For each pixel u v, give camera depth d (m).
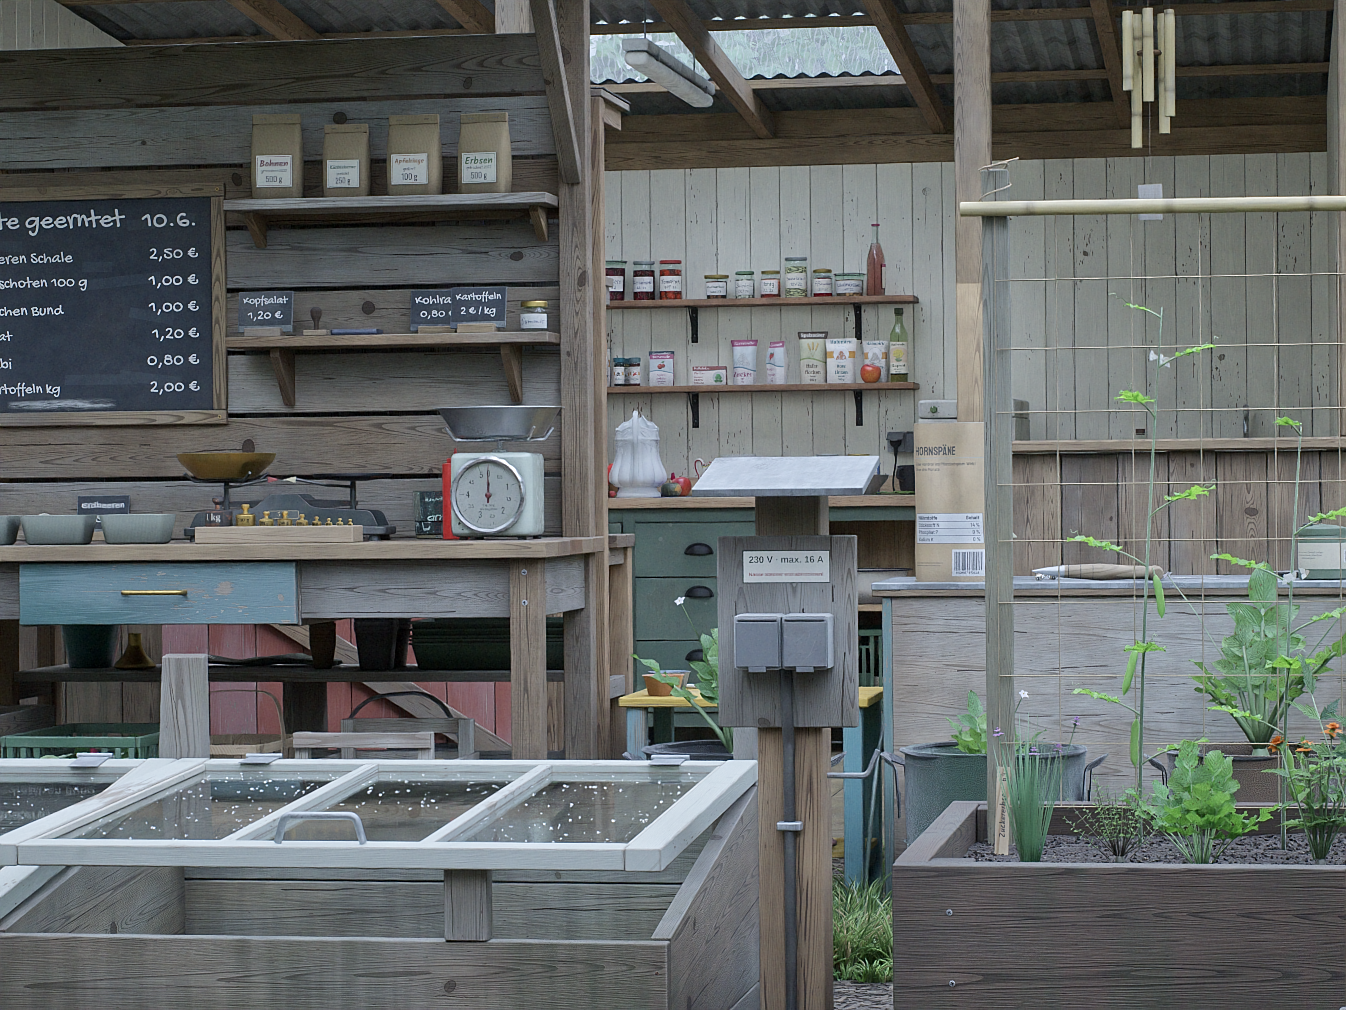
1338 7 8.586
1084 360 12.234
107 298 7.424
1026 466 8.743
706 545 11.883
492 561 6.741
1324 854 4.795
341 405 7.346
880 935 6.576
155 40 11.301
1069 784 6.669
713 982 4.924
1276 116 12.150
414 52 7.311
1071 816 5.291
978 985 4.463
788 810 4.630
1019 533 8.748
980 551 7.118
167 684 5.563
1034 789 4.638
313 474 7.058
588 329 7.222
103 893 5.139
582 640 7.221
